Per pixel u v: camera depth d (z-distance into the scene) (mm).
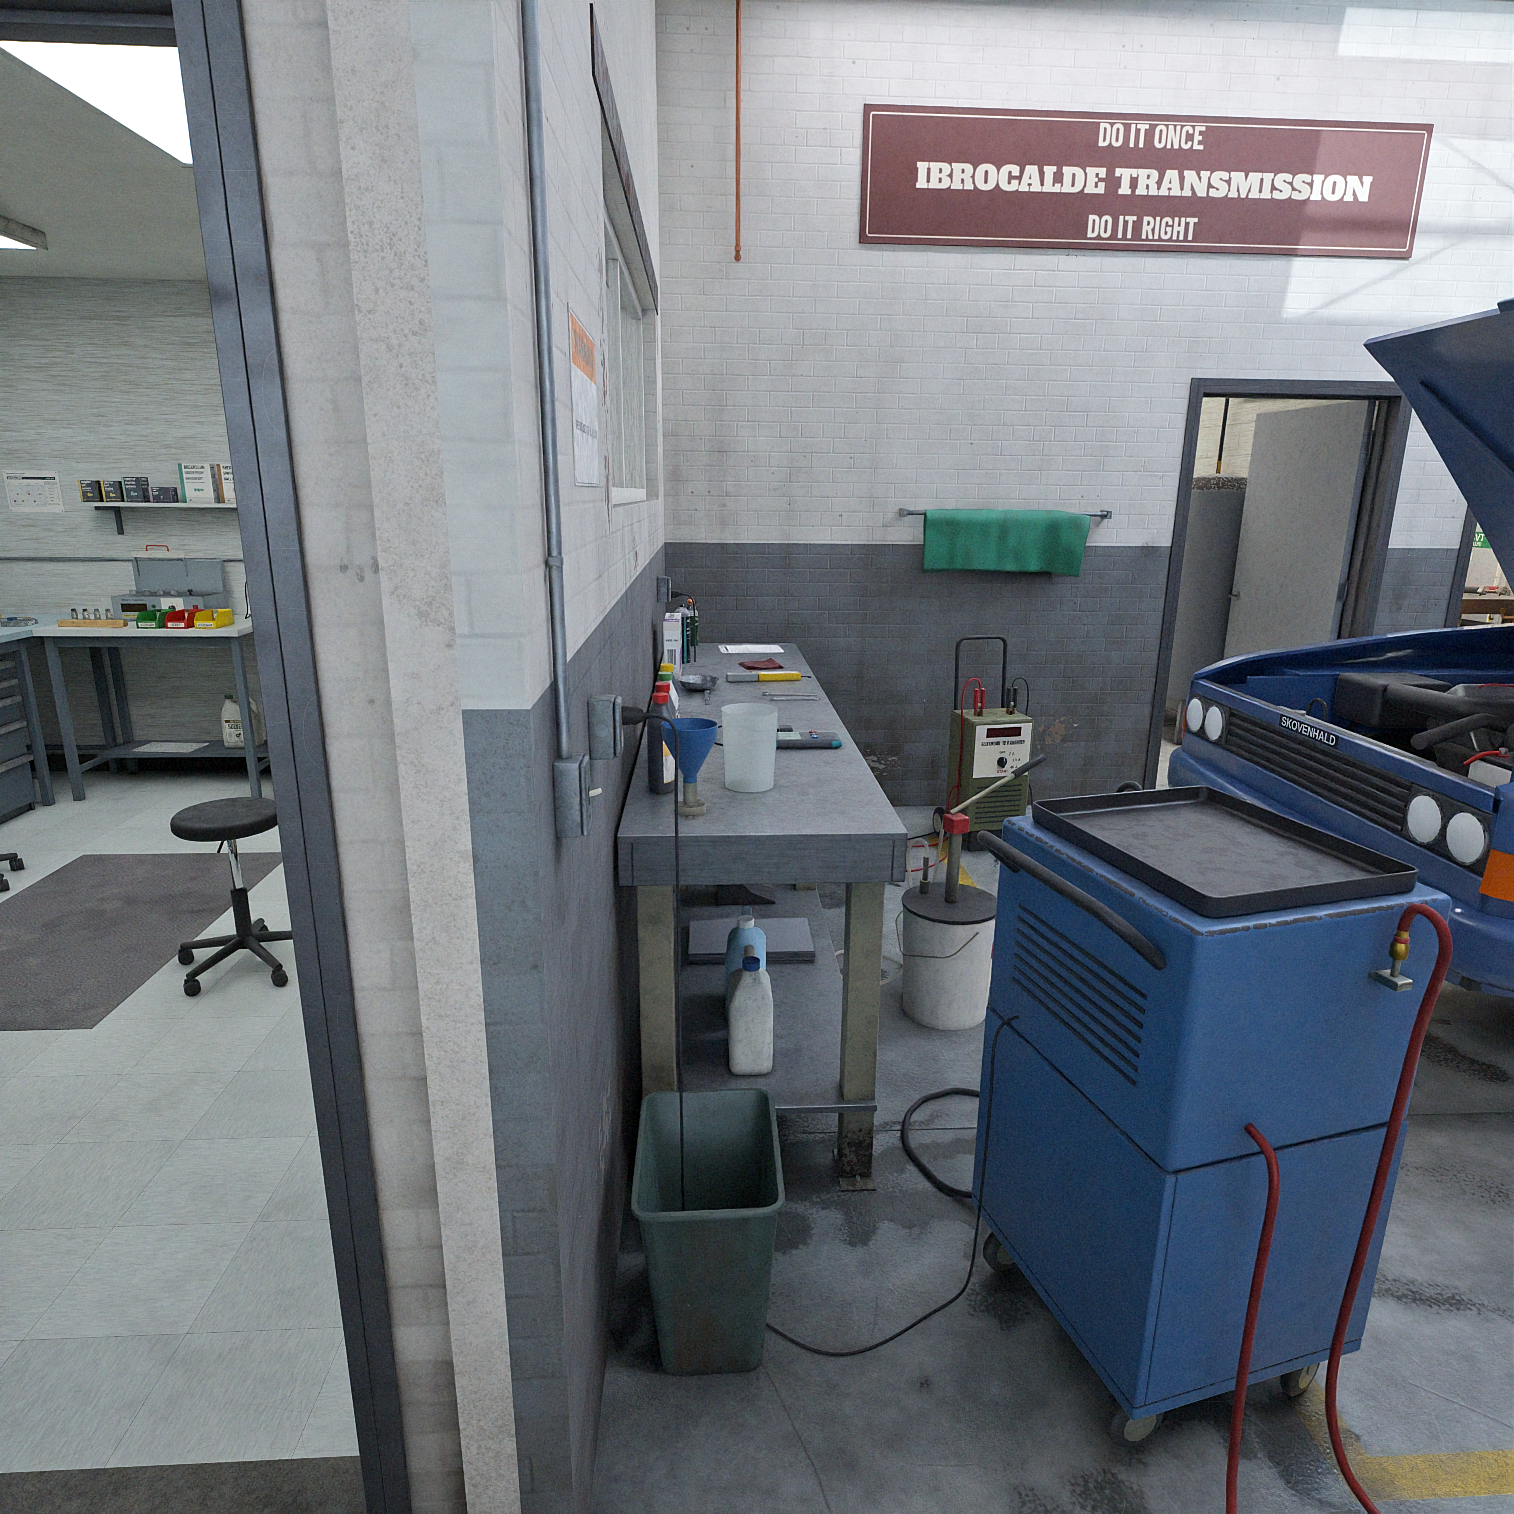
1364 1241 1540
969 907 3009
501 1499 1401
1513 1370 1865
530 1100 1232
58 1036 2941
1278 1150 1546
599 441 1849
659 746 2279
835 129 4327
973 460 4741
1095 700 5101
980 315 4568
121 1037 2939
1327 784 2889
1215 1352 1624
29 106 2745
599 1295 1757
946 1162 2429
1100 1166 1641
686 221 4388
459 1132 1238
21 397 5134
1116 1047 1576
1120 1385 1631
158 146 2856
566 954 1374
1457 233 4601
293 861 1224
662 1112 2037
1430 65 4405
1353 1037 1526
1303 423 5448
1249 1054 1466
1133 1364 1593
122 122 2667
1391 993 1526
